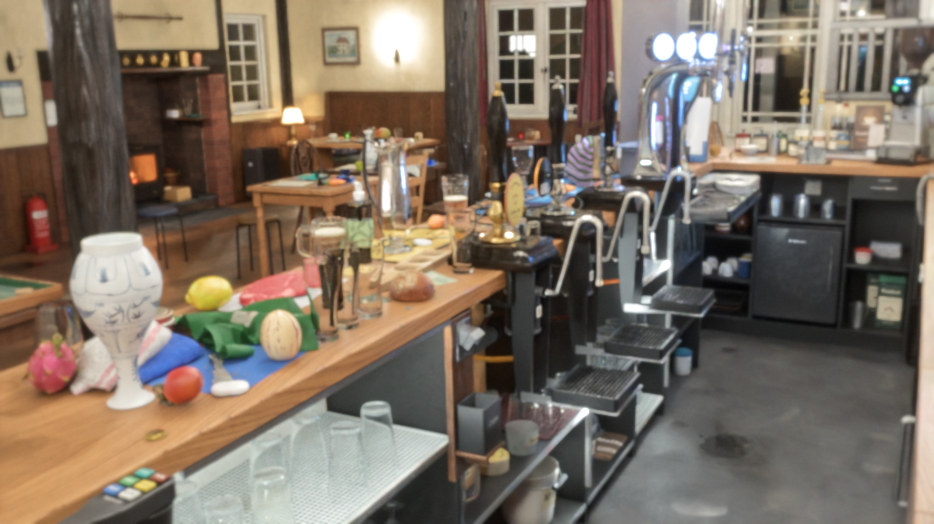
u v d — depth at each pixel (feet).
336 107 33.550
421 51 31.506
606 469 10.737
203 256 24.016
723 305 16.615
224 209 31.337
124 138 10.988
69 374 4.727
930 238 9.175
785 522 9.947
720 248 17.966
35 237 24.805
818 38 27.332
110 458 3.993
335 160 32.351
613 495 10.635
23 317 10.465
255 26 33.266
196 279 21.522
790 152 16.117
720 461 11.448
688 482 10.913
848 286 16.393
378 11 31.966
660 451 11.770
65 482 3.774
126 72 26.986
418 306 6.294
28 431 4.305
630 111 13.712
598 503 10.455
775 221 15.905
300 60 34.031
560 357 9.703
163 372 4.990
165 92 31.906
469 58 18.987
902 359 15.001
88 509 3.429
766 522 9.955
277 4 33.713
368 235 7.405
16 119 24.507
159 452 4.045
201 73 30.405
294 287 6.651
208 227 28.139
